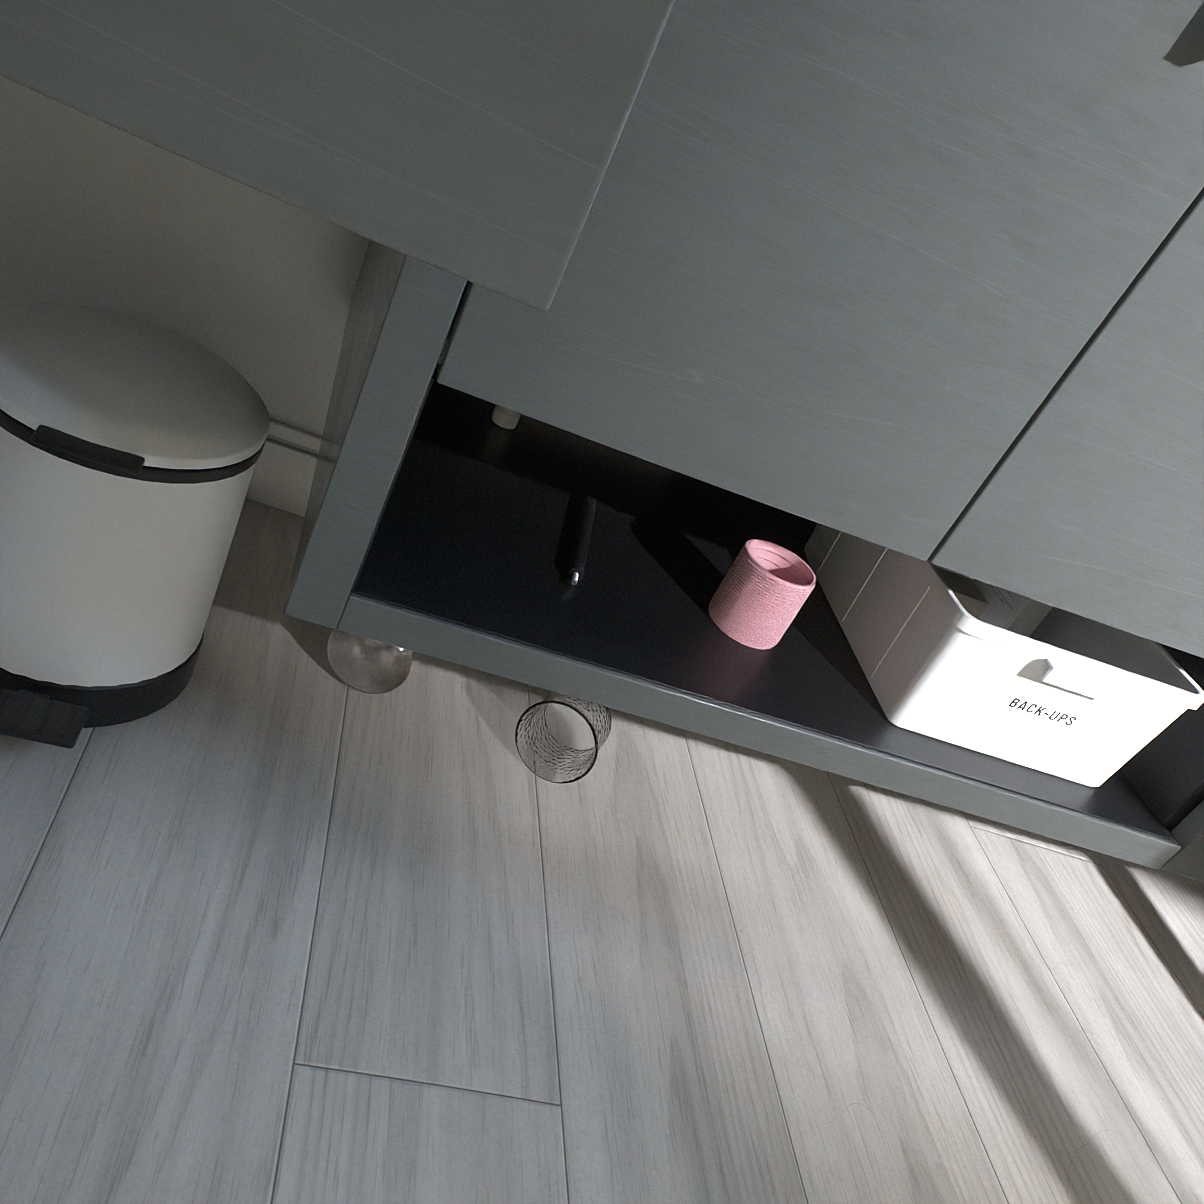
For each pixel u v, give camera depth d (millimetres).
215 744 934
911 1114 941
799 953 1035
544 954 902
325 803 932
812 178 575
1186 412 675
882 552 921
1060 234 605
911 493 688
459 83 154
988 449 675
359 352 730
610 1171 779
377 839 924
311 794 934
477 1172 738
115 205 1077
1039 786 876
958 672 822
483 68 153
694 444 654
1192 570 743
